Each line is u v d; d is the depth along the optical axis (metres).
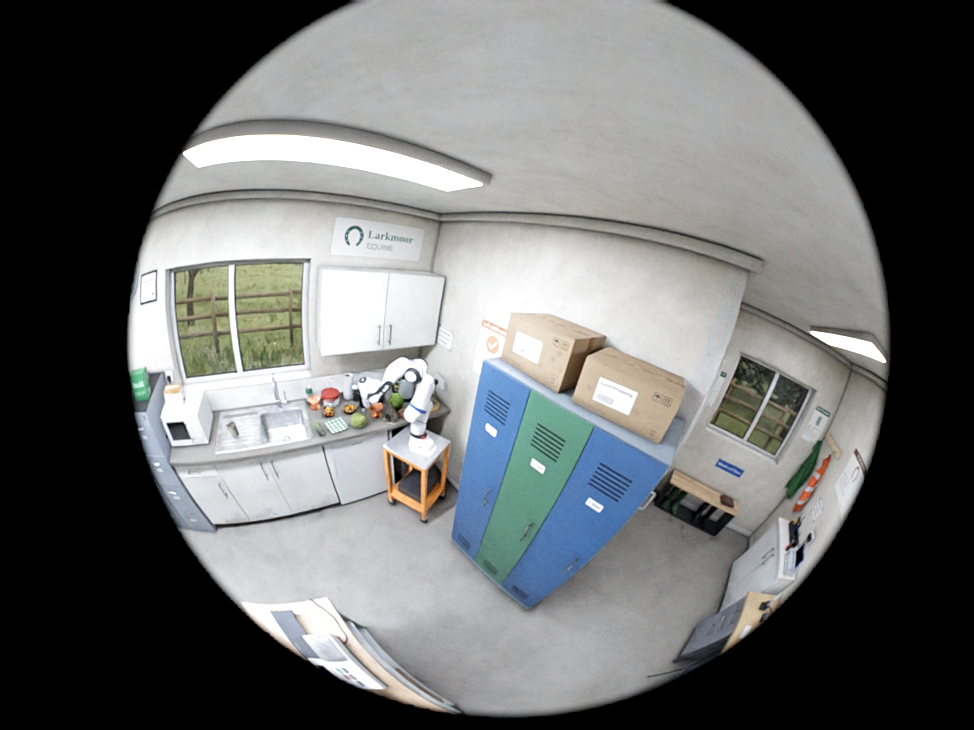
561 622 1.082
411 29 0.124
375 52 0.163
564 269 1.360
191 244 0.624
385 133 0.511
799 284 0.598
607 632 0.934
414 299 1.951
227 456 0.835
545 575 1.031
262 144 0.317
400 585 1.197
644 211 0.807
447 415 2.293
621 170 0.545
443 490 2.121
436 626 0.930
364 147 0.521
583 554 0.868
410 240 2.005
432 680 0.399
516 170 0.756
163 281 0.451
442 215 2.023
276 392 1.452
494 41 0.171
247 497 0.955
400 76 0.253
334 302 1.486
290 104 0.229
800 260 0.427
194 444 0.660
